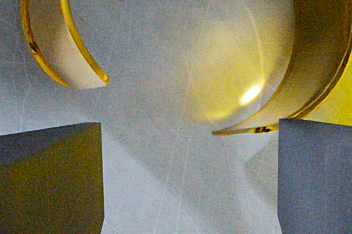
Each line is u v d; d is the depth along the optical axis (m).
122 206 0.230
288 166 0.097
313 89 0.208
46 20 0.196
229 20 0.228
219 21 0.228
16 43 0.219
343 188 0.076
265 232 0.238
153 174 0.230
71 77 0.203
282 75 0.233
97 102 0.225
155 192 0.231
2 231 0.068
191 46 0.227
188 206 0.233
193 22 0.227
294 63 0.227
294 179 0.094
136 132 0.228
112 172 0.228
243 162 0.234
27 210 0.074
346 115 0.238
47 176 0.080
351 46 0.204
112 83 0.225
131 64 0.225
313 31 0.221
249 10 0.229
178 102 0.229
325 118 0.237
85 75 0.193
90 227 0.097
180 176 0.232
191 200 0.233
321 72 0.210
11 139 0.085
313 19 0.222
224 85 0.230
